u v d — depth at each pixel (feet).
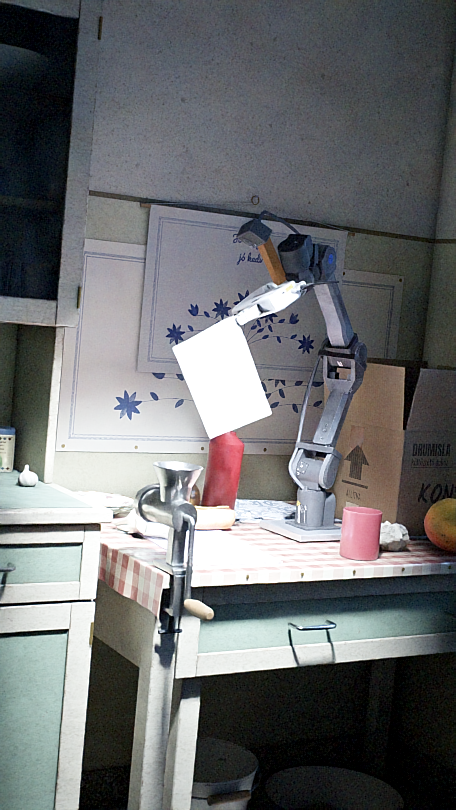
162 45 8.957
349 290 10.114
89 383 8.972
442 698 10.243
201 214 9.257
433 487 8.865
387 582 7.853
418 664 10.537
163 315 9.200
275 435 9.903
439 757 10.250
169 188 9.133
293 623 7.523
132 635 7.343
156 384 9.267
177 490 6.883
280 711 10.296
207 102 9.212
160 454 9.376
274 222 9.607
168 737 7.338
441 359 10.409
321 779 9.789
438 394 8.713
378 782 9.640
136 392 9.186
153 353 9.191
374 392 8.907
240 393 7.766
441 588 8.108
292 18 9.514
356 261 10.131
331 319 8.434
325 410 8.614
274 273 7.853
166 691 7.070
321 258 7.976
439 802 10.199
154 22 8.901
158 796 7.131
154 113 8.991
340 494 9.246
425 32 10.213
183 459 9.490
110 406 9.086
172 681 7.085
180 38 9.027
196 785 8.173
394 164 10.213
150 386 9.242
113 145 8.851
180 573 6.847
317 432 8.549
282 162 9.629
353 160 9.987
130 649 7.361
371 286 10.229
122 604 7.484
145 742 7.041
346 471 9.185
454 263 10.304
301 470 8.427
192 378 7.780
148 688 7.019
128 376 9.134
